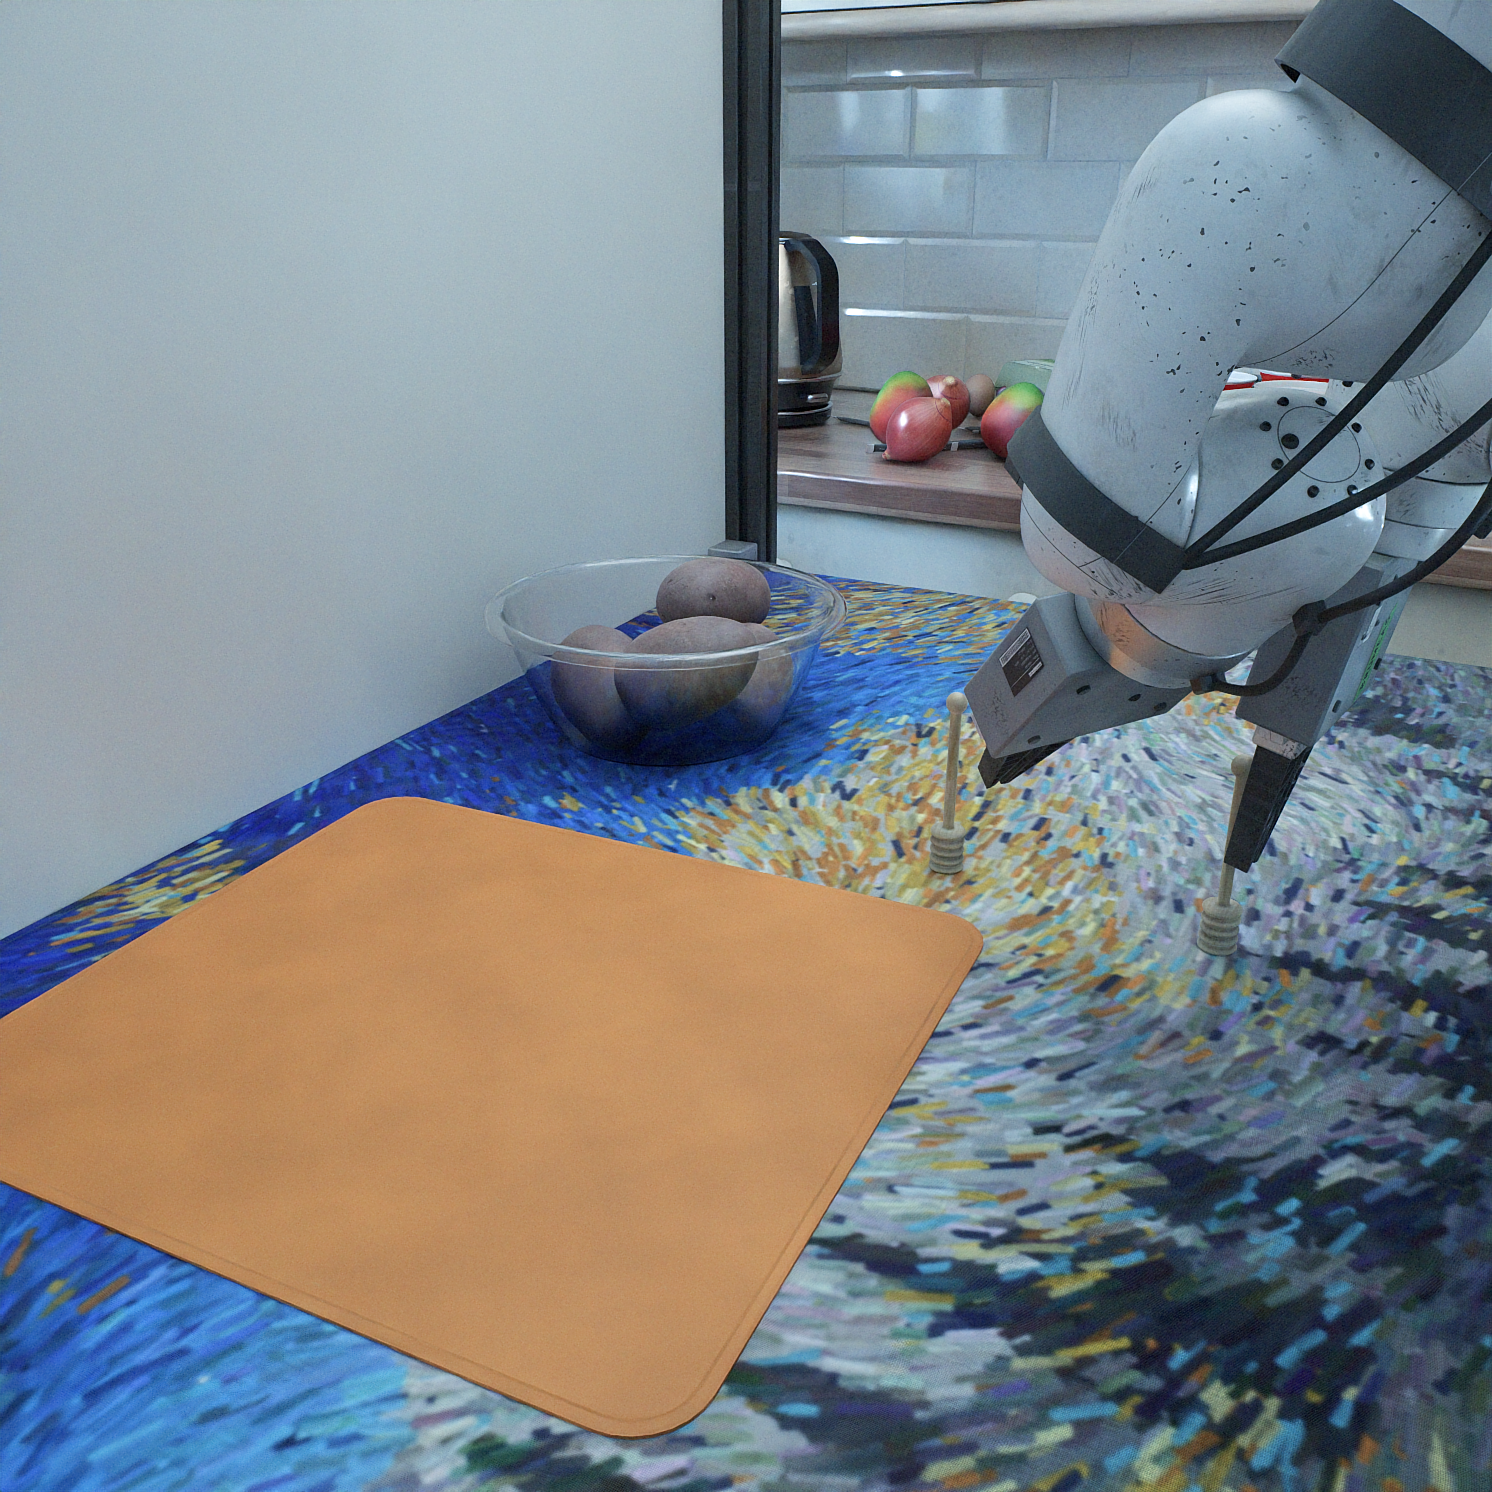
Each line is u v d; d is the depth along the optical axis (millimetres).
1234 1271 514
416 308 937
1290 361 435
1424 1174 564
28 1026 660
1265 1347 481
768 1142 582
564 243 1072
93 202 708
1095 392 445
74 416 721
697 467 1322
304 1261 517
